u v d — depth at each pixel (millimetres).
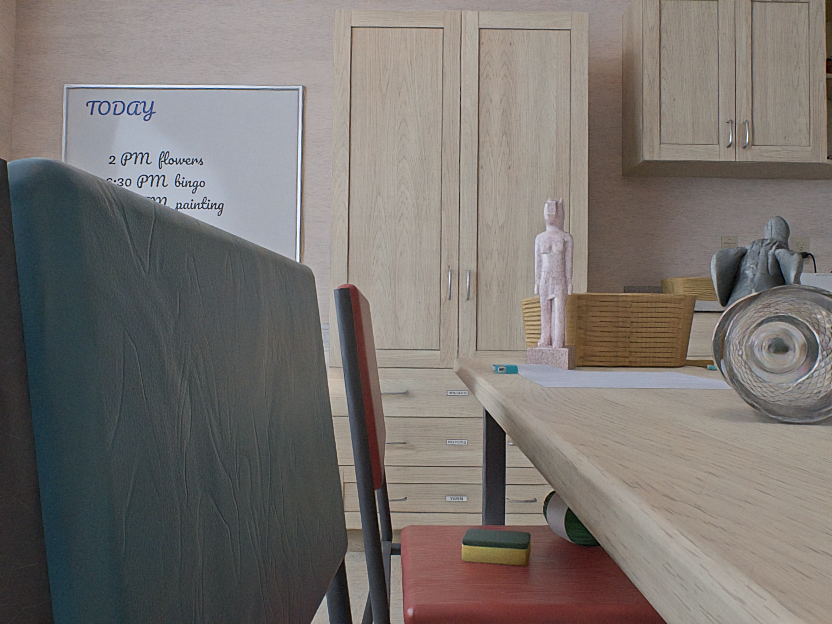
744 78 2823
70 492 225
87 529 225
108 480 234
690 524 208
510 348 2617
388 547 1266
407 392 2583
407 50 2642
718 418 467
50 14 3133
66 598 223
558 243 1073
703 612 174
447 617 893
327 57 3129
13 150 3119
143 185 3103
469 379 985
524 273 2623
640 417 469
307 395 541
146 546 252
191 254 335
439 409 2604
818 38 2827
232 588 331
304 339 556
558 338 1047
